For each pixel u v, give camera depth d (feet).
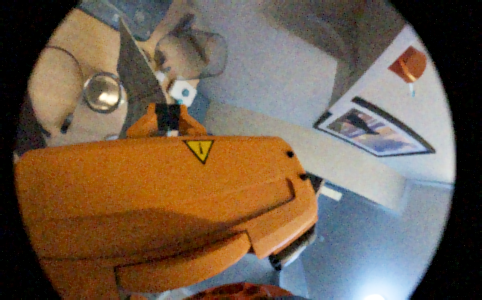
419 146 0.870
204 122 3.864
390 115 0.958
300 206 0.226
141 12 0.431
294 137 3.050
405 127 0.871
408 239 1.320
